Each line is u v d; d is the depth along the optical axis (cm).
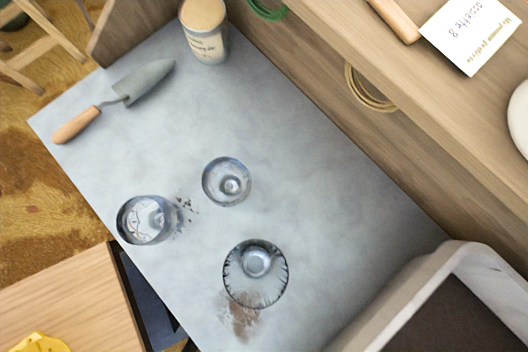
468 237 42.5
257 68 53.6
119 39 50.8
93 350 60.0
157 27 55.0
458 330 39.0
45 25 121.2
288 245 46.4
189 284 45.2
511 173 16.6
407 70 18.2
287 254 46.1
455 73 18.1
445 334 38.9
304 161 49.5
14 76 126.7
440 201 41.7
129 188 48.8
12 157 133.4
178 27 55.8
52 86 141.4
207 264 45.8
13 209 128.0
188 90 52.7
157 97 52.5
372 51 18.5
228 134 50.7
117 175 49.3
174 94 52.6
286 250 46.2
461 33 17.9
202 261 46.0
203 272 45.6
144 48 54.8
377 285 44.9
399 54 18.4
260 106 51.9
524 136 15.9
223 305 44.5
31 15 115.6
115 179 49.1
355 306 44.2
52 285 63.0
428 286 32.7
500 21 18.4
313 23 20.3
